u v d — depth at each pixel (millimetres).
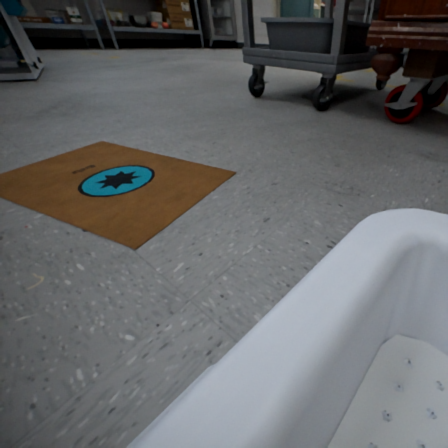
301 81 1542
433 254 118
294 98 1118
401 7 622
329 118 865
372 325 100
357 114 925
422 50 674
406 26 632
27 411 181
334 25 771
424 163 577
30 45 1465
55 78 1303
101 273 285
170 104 942
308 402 65
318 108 923
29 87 1096
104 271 287
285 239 344
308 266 305
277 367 67
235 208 400
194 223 365
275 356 69
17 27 1301
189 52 3227
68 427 175
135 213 378
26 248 312
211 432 55
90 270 288
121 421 179
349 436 105
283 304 83
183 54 2922
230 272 293
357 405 114
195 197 420
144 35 3781
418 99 764
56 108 838
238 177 487
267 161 553
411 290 128
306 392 65
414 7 604
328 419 89
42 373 201
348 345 78
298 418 62
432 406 115
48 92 1030
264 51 950
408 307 134
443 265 118
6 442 167
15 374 200
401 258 109
